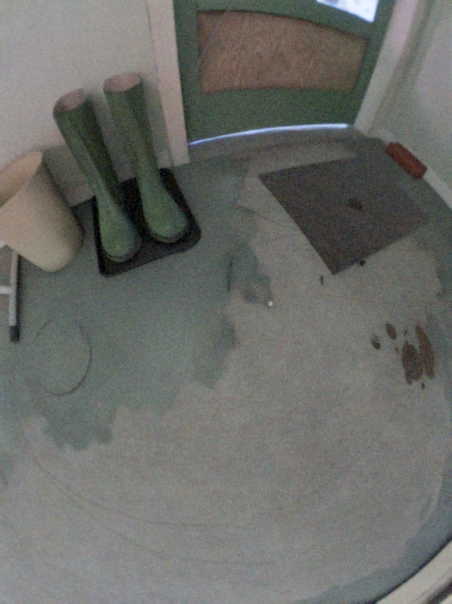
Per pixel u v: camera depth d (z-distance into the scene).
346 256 0.547
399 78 0.552
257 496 0.320
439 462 0.302
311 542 0.257
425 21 0.253
